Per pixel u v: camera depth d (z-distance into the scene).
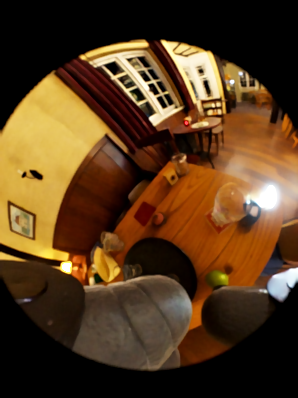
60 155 0.382
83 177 0.603
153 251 0.307
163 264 0.258
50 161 0.337
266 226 0.090
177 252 0.253
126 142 0.665
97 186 0.738
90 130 0.435
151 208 0.421
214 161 1.002
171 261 0.248
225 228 0.191
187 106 0.657
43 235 0.477
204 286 0.145
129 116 0.466
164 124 0.780
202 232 0.237
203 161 1.141
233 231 0.170
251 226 0.131
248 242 0.122
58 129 0.245
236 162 0.735
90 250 1.050
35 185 0.300
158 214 0.318
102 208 0.893
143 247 0.342
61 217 0.581
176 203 0.350
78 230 0.791
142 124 0.559
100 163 0.643
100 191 0.784
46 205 0.448
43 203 0.416
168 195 0.395
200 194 0.297
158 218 0.307
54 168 0.393
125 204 1.075
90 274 0.505
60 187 0.507
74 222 0.719
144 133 0.636
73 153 0.457
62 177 0.485
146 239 0.337
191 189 0.332
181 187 0.369
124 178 0.884
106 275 0.328
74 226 0.736
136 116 0.480
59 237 0.627
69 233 0.715
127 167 0.835
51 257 0.606
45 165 0.316
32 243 0.349
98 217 0.910
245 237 0.135
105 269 0.374
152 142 0.472
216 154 1.014
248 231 0.134
